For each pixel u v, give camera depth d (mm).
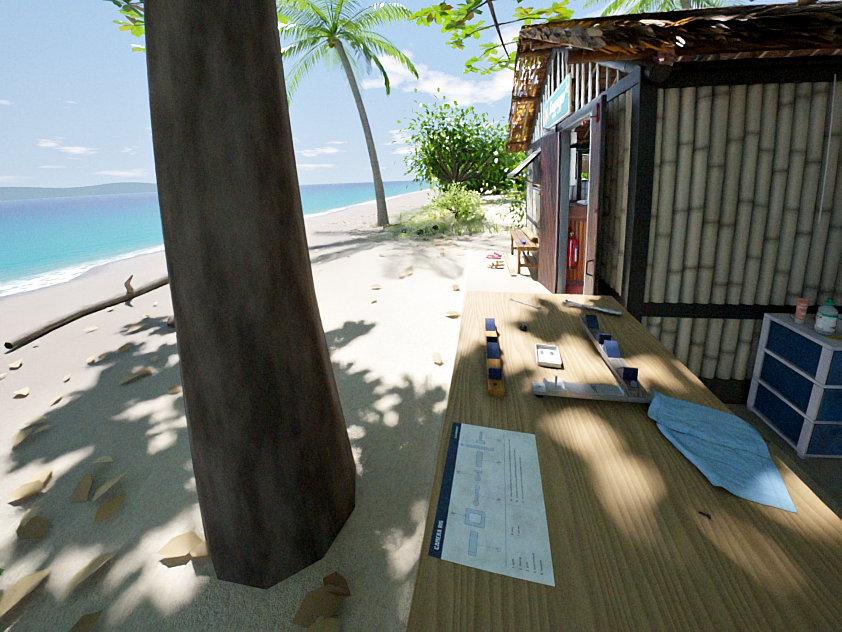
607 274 1965
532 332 1168
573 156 3147
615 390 775
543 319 1270
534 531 486
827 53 3242
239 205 834
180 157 775
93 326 3078
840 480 1110
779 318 1413
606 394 764
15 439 1511
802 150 1368
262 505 912
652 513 496
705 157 1476
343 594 899
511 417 749
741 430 644
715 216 1506
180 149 772
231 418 862
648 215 1574
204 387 863
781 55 3370
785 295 1487
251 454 891
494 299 1506
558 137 3088
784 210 1441
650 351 992
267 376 907
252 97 840
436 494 561
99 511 1119
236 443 870
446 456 646
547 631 358
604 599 386
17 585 853
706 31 1104
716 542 438
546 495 547
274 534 934
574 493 547
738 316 1544
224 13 767
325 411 1093
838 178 1361
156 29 735
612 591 394
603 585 402
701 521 472
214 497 905
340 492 1138
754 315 1525
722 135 1445
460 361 1001
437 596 404
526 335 1148
